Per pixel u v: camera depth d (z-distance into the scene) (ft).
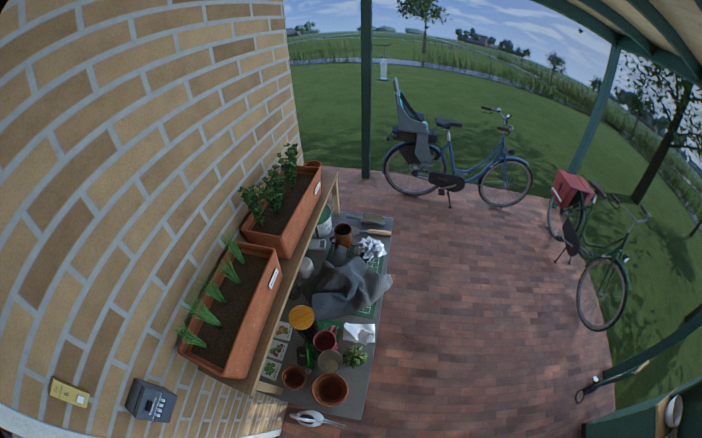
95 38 0.405
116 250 0.928
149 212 1.193
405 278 6.468
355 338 2.706
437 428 3.618
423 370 4.654
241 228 2.284
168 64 1.025
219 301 1.727
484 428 3.408
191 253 1.660
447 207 8.487
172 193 1.391
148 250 1.202
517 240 7.258
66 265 0.550
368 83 6.875
